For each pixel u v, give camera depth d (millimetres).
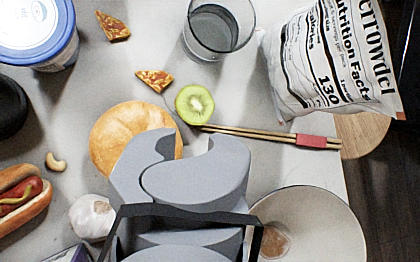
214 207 143
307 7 354
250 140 462
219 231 141
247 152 194
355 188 1350
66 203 405
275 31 423
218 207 145
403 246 1403
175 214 131
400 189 1402
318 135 487
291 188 385
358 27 281
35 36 297
